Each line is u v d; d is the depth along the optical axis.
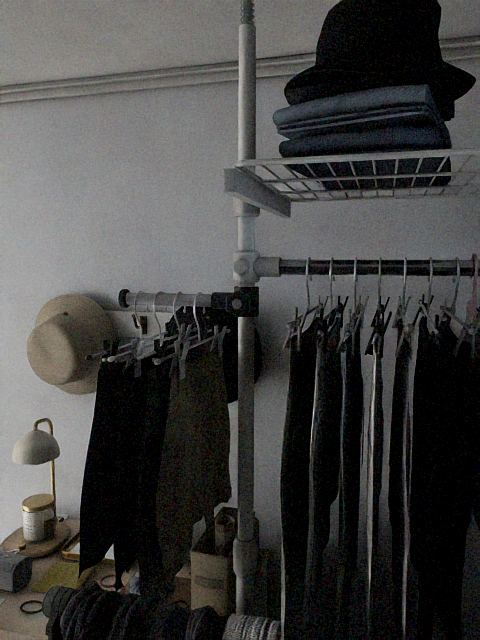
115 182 1.369
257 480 1.349
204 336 1.000
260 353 1.276
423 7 0.675
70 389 1.444
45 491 1.536
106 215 1.386
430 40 0.688
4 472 1.570
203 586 1.040
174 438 0.787
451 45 1.096
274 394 1.312
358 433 0.892
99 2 0.945
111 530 0.833
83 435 1.479
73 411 1.480
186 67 1.254
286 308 1.280
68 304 1.393
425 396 0.738
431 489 0.645
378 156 0.598
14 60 1.219
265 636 0.822
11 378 1.526
